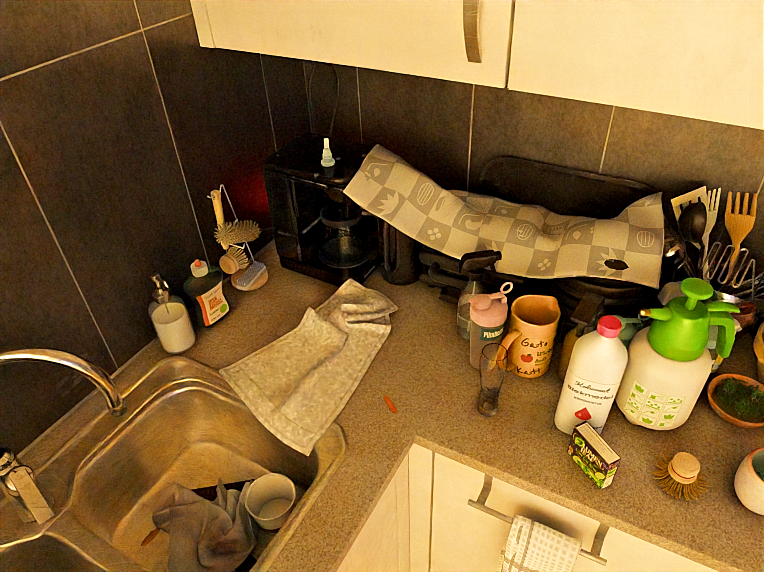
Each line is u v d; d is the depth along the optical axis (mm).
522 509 1037
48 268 962
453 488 1111
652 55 740
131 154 1048
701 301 995
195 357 1193
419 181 1196
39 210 919
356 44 945
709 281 1136
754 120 724
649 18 717
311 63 1330
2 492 860
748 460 856
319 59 998
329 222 1297
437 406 1070
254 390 1103
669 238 1038
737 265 999
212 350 1208
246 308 1312
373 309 1270
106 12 923
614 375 882
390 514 1129
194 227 1249
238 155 1310
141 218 1112
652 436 999
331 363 1160
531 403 1068
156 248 1168
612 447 985
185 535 1046
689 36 706
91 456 1003
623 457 968
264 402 1078
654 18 714
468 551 1234
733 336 926
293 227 1310
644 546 927
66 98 905
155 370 1164
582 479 938
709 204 1138
